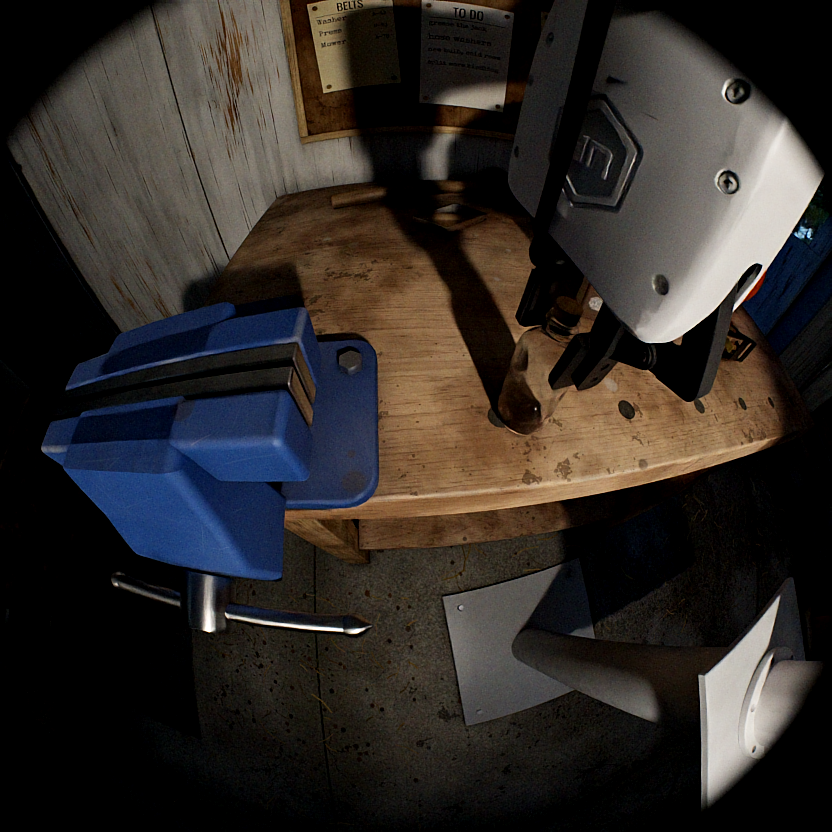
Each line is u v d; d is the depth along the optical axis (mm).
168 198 437
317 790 501
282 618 114
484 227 374
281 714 679
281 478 93
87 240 427
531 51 222
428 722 678
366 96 335
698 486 1009
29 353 596
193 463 81
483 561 965
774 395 225
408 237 355
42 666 390
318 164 463
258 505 124
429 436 214
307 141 405
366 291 296
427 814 443
